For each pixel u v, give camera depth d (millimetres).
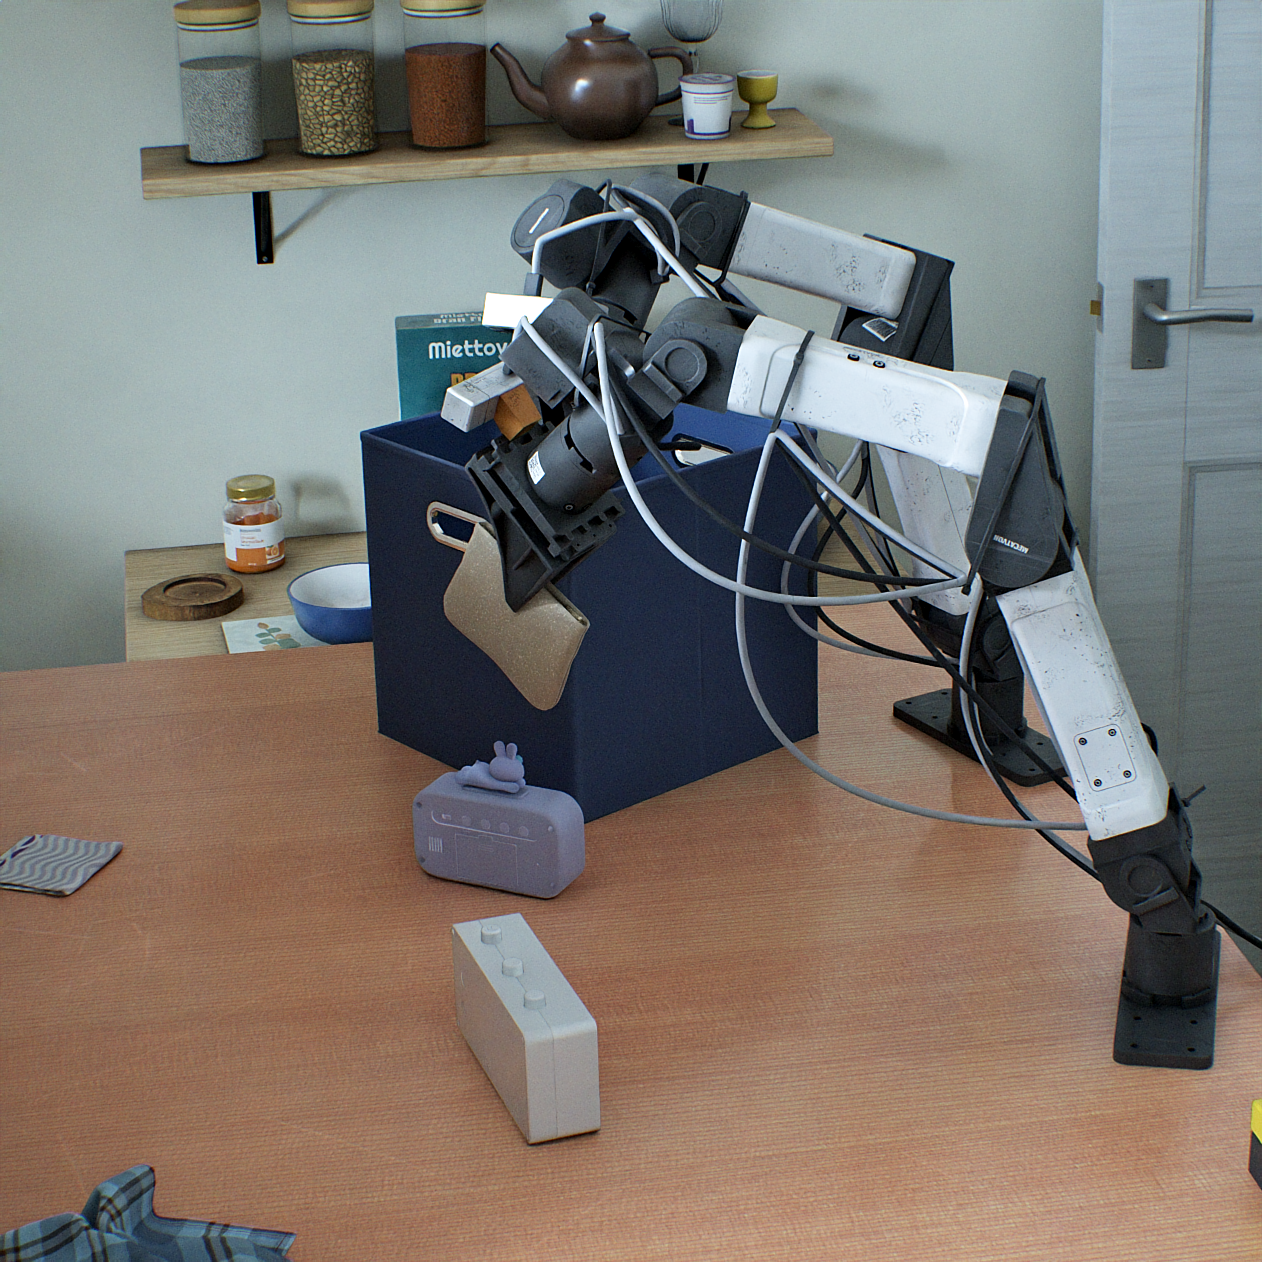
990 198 3626
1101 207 3508
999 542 1944
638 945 2191
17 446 3510
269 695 2677
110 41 3361
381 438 2469
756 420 2517
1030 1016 2072
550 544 2048
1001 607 1977
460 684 2471
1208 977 2061
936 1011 2083
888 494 3741
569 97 3324
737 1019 2079
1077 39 3574
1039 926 2204
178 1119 1962
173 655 3236
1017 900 2246
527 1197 1862
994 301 3675
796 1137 1924
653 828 2387
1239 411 3603
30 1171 1901
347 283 3515
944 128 3583
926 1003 2094
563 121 3356
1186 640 3714
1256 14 3438
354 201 3481
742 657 2041
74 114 3383
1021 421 1911
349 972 2160
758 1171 1885
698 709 2454
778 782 2468
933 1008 2087
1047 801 2418
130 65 3375
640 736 2415
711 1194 1860
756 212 2206
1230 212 3522
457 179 3495
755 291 3613
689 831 2380
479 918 2240
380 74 3433
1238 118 3481
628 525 2345
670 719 2434
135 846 2375
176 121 3408
